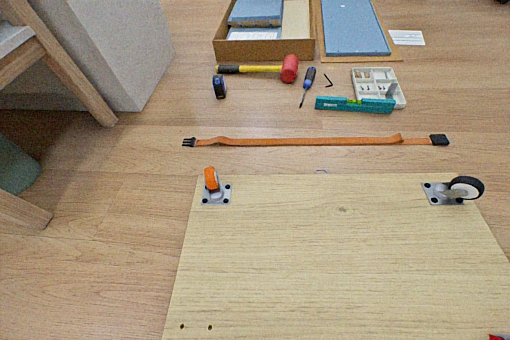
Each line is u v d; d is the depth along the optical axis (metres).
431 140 0.602
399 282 0.384
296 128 0.668
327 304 0.373
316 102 0.690
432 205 0.459
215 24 1.126
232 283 0.402
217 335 0.359
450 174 0.497
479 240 0.414
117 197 0.572
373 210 0.462
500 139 0.592
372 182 0.500
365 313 0.362
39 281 0.467
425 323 0.350
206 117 0.725
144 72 0.772
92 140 0.701
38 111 0.807
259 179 0.525
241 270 0.413
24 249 0.510
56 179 0.621
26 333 0.416
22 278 0.473
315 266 0.408
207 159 0.623
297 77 0.816
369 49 0.853
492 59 0.792
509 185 0.516
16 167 0.575
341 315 0.363
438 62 0.807
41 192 0.599
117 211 0.549
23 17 0.475
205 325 0.368
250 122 0.697
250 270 0.412
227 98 0.774
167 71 0.903
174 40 1.057
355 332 0.349
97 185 0.599
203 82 0.840
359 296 0.376
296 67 0.778
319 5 1.159
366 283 0.387
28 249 0.509
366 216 0.455
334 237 0.436
